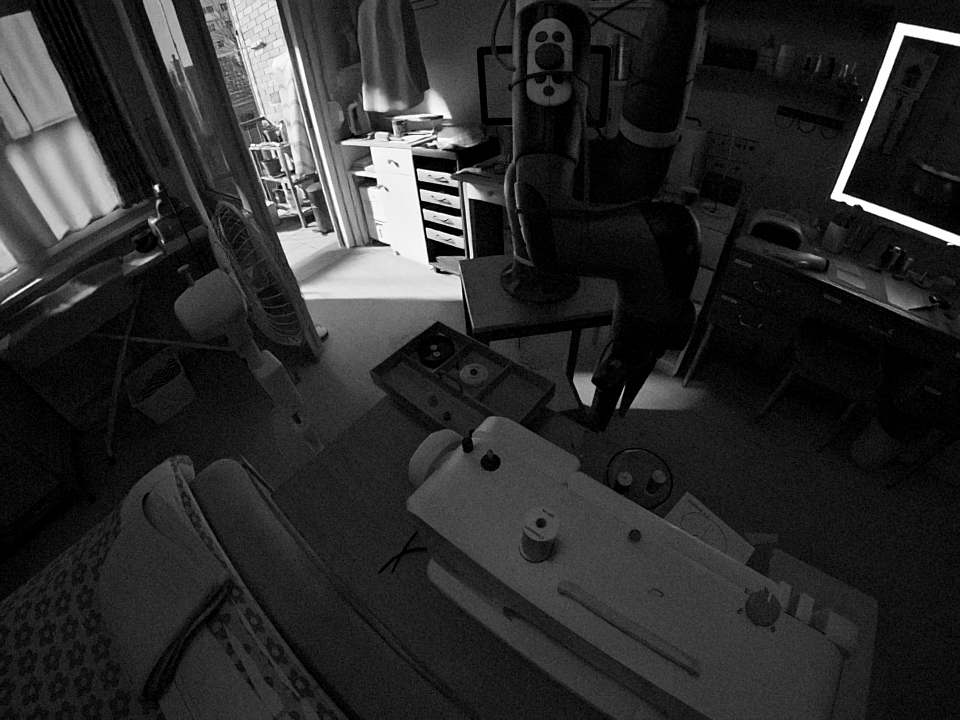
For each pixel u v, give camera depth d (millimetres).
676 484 574
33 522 1145
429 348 753
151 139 1445
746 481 1263
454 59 1756
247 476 937
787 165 1112
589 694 316
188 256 1911
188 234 1472
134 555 528
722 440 1410
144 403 1573
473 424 616
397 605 482
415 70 1634
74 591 582
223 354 2093
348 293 2419
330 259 2790
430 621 463
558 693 381
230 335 610
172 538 571
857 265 990
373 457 669
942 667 636
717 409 1525
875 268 950
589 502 293
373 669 564
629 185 612
